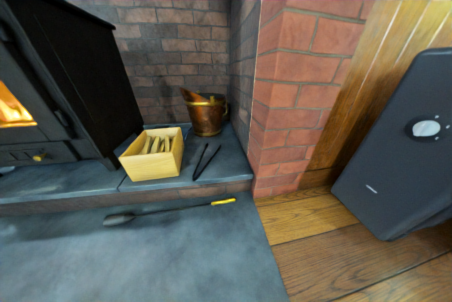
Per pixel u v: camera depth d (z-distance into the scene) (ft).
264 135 1.394
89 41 1.471
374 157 1.258
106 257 1.283
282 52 0.978
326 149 1.762
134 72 2.783
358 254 1.344
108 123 1.743
